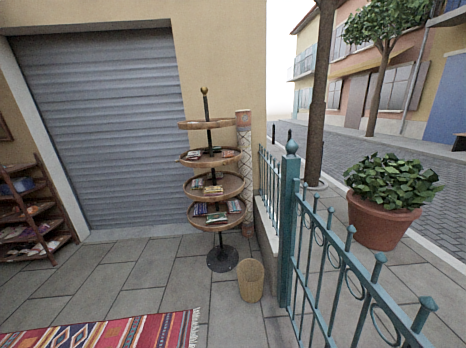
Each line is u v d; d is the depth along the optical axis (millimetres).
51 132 1803
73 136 1836
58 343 1150
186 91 1562
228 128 1693
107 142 1874
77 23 1361
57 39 1523
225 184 1448
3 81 1467
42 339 1177
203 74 1523
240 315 1241
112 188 2079
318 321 715
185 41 1434
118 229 2256
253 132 1718
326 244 626
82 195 2091
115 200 2134
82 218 2107
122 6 1337
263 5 1378
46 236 2012
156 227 2245
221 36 1434
